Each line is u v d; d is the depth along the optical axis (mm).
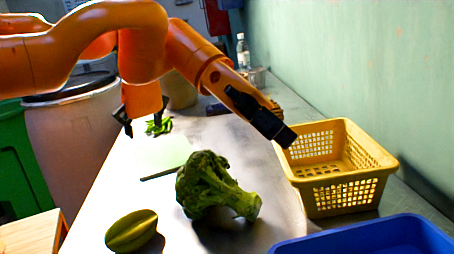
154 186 852
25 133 2225
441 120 578
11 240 1030
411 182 706
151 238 660
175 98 1399
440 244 476
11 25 741
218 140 1057
